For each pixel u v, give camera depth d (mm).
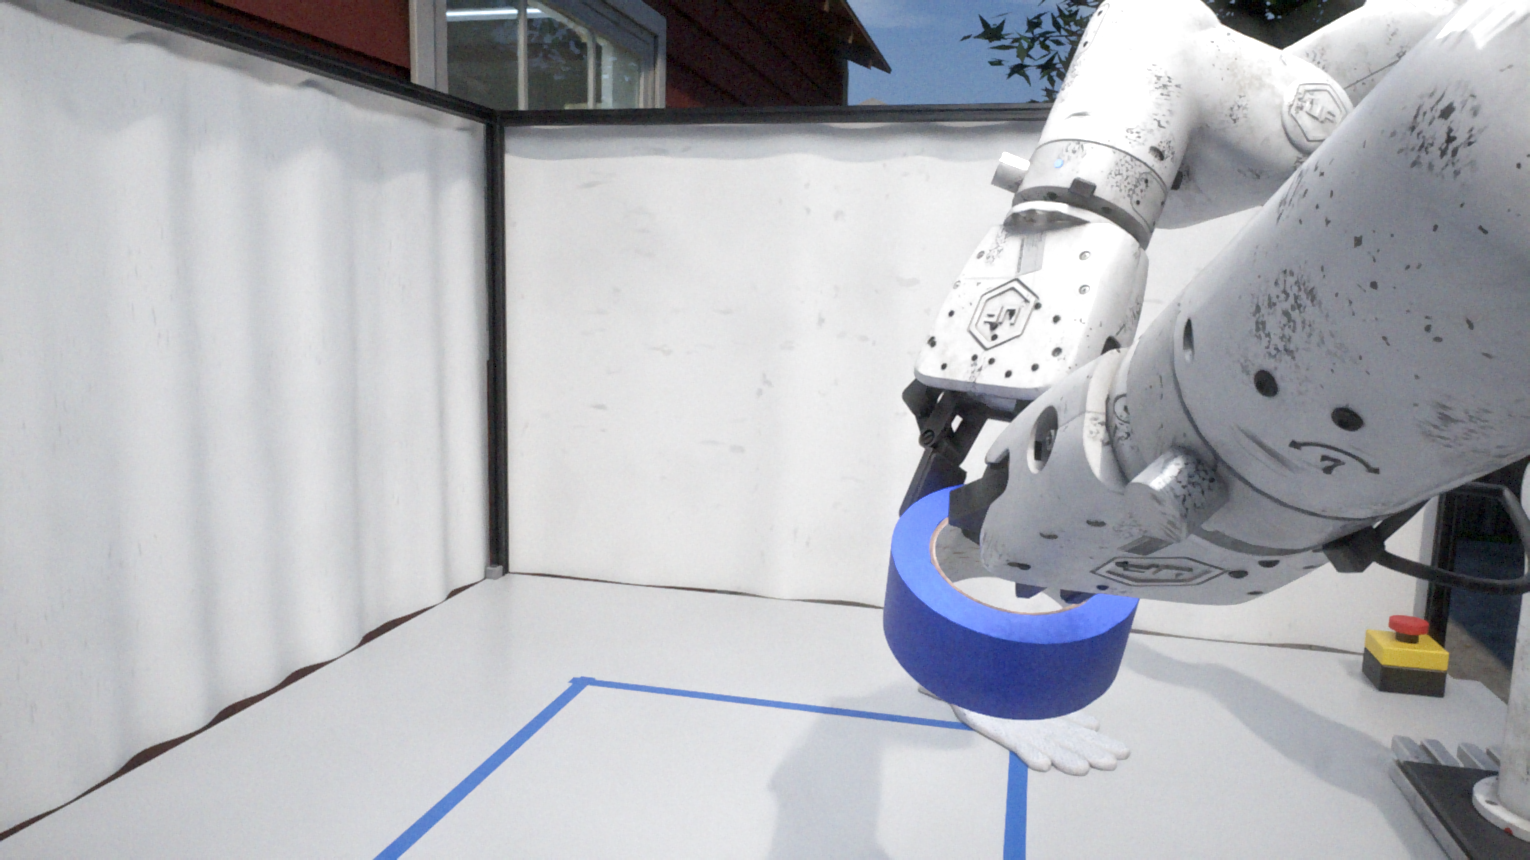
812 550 1528
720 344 1520
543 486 1618
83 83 896
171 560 1015
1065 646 462
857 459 1501
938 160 1414
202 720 1063
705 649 1320
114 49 923
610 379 1564
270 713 1100
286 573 1193
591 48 2669
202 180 1033
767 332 1497
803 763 1016
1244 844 887
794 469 1510
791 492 1514
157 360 984
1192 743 1082
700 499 1560
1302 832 909
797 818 912
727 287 1506
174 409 1003
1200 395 247
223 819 887
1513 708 839
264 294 1127
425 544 1446
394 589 1403
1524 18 169
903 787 972
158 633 1012
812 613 1473
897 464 1477
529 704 1139
